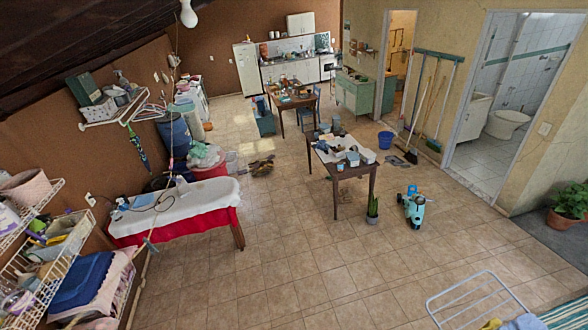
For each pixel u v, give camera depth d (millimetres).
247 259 2823
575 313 2048
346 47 5833
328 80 8115
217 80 7599
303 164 4271
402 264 2563
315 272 2598
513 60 3945
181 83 6181
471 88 3039
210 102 7621
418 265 2535
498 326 1286
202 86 7184
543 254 2490
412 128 3960
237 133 5588
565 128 2245
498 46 3738
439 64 3333
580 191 2415
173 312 2424
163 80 5284
